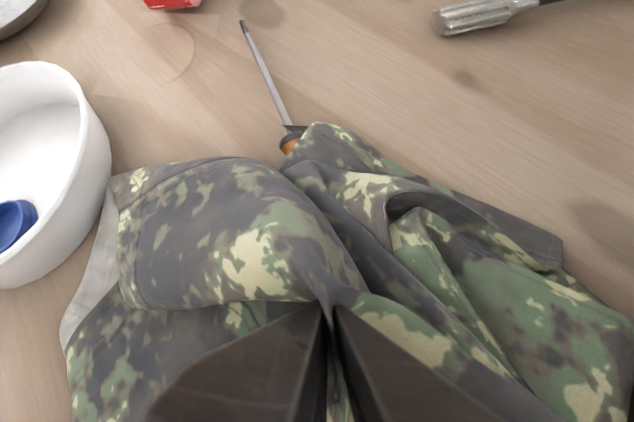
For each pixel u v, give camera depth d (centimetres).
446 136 20.5
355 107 23.0
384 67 24.2
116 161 25.3
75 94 26.9
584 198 17.1
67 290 20.8
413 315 10.3
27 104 29.8
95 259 21.4
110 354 17.0
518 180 18.3
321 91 24.4
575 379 11.9
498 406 9.5
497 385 9.6
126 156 25.3
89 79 31.1
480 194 18.3
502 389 9.6
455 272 14.6
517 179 18.3
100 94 29.7
